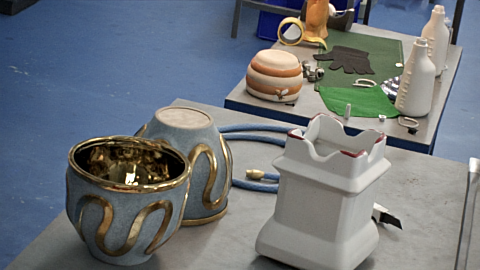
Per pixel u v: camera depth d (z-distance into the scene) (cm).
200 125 219.3
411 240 225.8
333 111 284.1
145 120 474.4
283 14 578.2
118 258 200.2
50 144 440.1
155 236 196.7
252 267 207.7
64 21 578.5
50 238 207.2
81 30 568.9
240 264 208.1
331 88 297.3
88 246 203.3
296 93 287.5
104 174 209.9
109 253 198.4
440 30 313.8
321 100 290.7
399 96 287.5
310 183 202.4
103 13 598.6
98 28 575.1
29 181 408.6
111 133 457.5
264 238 208.6
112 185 190.5
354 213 203.6
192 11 622.0
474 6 714.9
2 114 460.2
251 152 255.0
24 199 395.3
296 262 206.4
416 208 239.7
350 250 204.7
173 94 505.4
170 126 216.6
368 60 322.7
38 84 495.2
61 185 409.3
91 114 472.6
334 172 200.0
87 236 198.1
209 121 221.8
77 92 492.7
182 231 216.8
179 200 198.7
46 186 406.9
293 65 284.6
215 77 532.2
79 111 473.8
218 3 642.3
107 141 207.7
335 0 635.6
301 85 288.1
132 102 490.5
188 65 542.3
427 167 260.5
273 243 207.9
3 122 453.1
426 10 689.3
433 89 310.3
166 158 208.0
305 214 205.0
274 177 241.9
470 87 569.0
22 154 428.4
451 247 225.2
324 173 200.6
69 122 461.9
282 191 206.1
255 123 266.8
